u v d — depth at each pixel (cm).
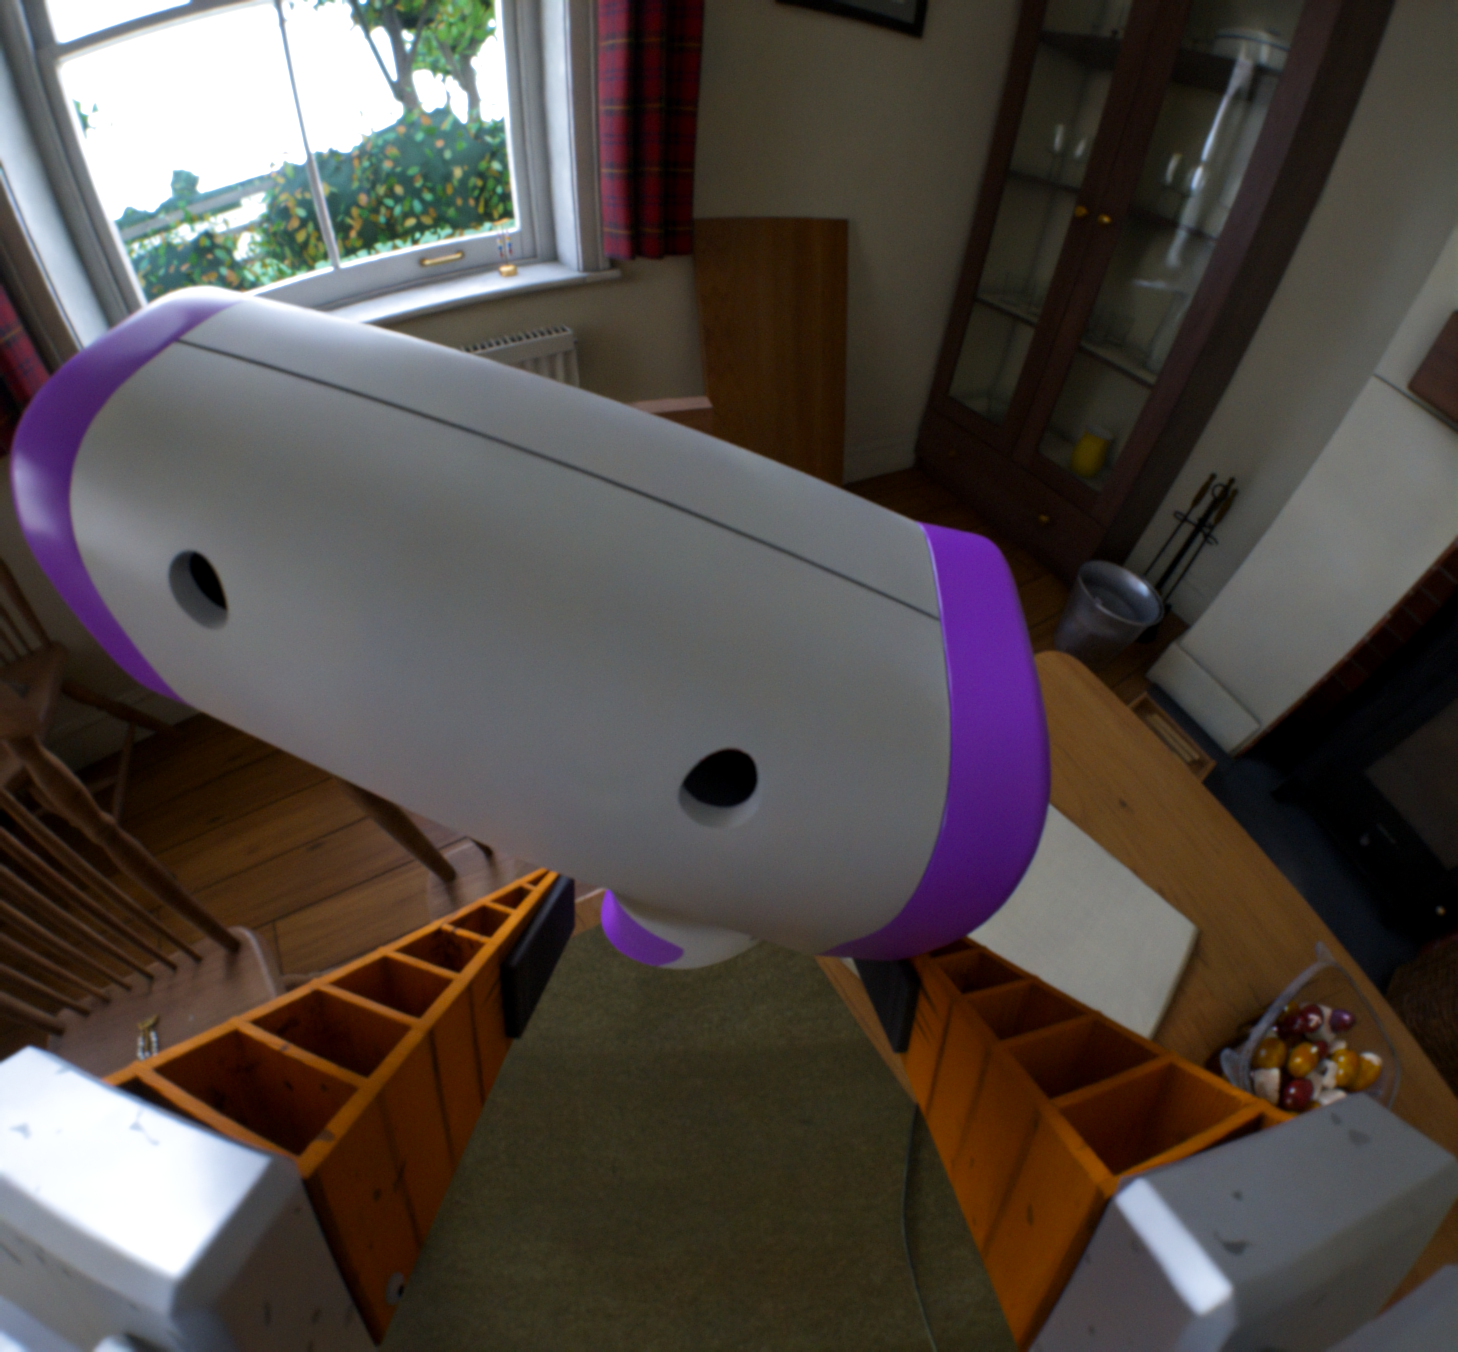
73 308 55.5
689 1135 24.5
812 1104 25.8
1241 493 138.0
